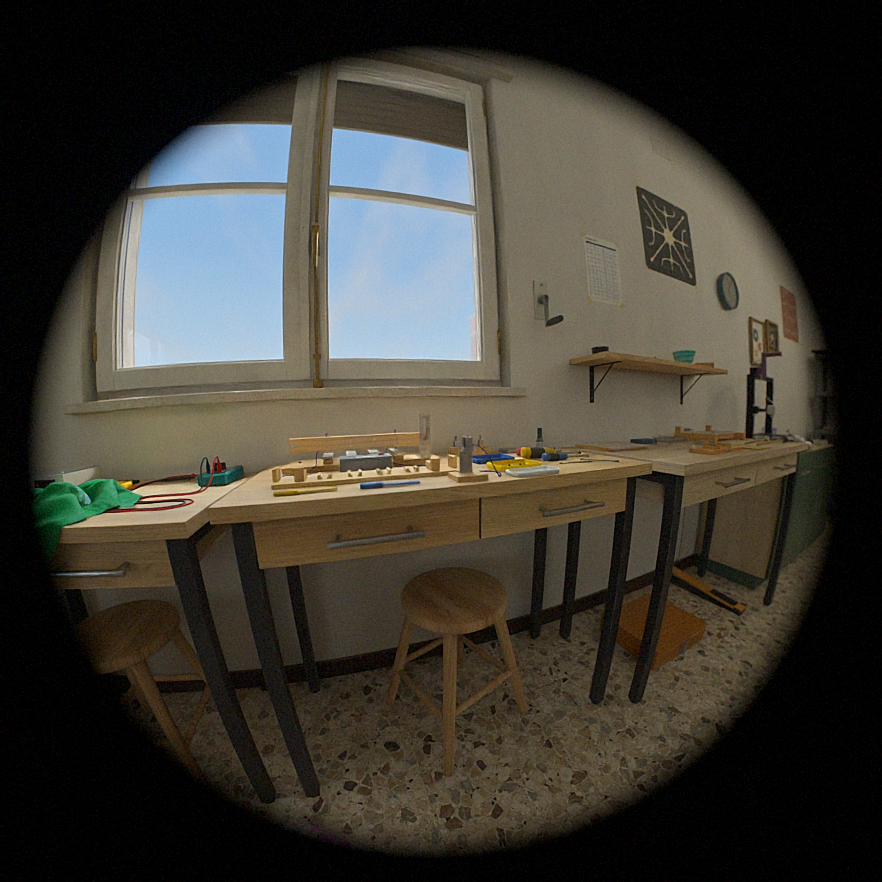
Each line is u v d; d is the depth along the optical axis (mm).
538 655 1082
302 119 799
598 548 1326
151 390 817
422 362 1023
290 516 473
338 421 936
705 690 777
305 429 909
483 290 1061
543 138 1039
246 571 487
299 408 897
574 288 1145
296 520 506
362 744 739
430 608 742
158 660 818
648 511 1411
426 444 830
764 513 1219
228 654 893
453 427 1051
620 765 610
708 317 1448
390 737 766
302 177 834
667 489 729
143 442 766
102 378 727
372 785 617
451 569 940
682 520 1521
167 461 793
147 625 600
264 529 491
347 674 1016
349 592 1001
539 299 1084
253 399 824
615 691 862
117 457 743
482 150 998
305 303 882
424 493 537
